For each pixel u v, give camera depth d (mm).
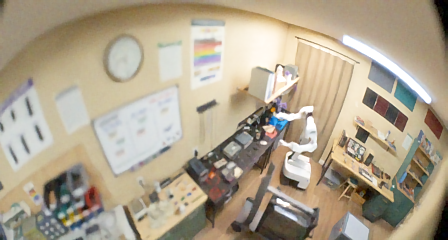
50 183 589
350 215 1470
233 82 1983
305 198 2346
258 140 2370
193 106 1611
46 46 406
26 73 315
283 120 2933
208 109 1693
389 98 1412
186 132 1676
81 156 826
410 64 244
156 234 1152
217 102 1890
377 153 1795
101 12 640
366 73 1725
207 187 1683
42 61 412
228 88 1951
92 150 908
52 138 596
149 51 1031
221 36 1515
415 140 888
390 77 1286
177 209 1368
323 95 2507
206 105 1756
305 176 2301
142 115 1180
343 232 1302
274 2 694
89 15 584
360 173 1747
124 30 820
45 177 551
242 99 2316
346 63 1976
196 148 1908
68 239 711
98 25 663
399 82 1129
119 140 1077
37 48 348
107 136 981
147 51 1019
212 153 2113
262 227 1701
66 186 671
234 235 1916
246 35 1812
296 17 1154
